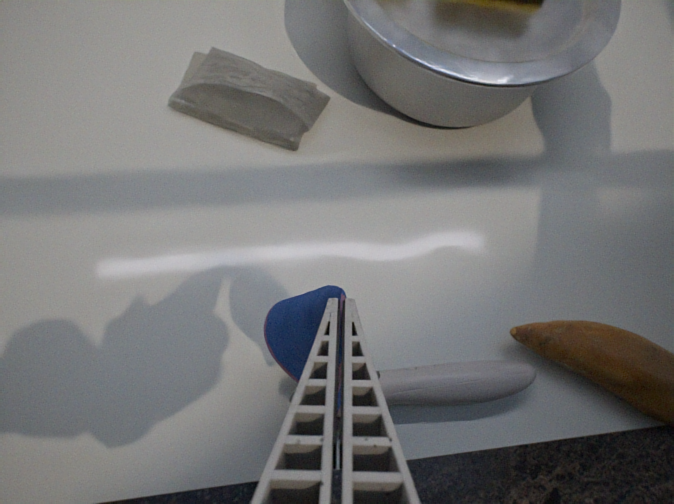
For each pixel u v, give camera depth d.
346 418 0.145
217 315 0.421
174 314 0.417
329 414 0.147
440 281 0.457
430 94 0.457
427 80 0.442
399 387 0.381
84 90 0.484
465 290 0.457
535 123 0.536
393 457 0.136
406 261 0.460
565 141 0.532
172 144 0.475
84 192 0.447
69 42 0.502
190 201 0.456
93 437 0.377
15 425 0.374
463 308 0.450
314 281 0.442
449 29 0.429
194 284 0.428
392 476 0.129
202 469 0.378
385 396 0.376
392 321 0.438
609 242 0.494
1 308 0.403
